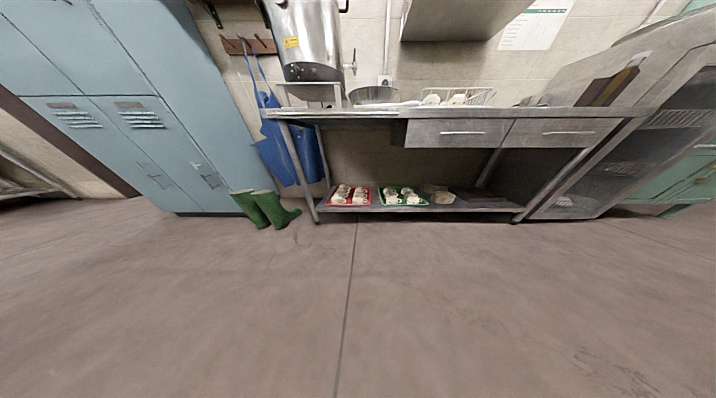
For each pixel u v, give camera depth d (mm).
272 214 794
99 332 406
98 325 421
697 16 432
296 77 523
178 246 741
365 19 678
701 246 727
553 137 547
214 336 396
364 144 1051
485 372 333
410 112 491
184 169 762
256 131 996
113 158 724
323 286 533
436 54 752
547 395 302
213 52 749
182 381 322
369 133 1003
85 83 534
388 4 638
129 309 461
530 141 556
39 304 477
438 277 566
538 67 783
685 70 452
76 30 451
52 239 798
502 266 615
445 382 319
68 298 495
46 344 382
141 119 611
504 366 341
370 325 419
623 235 814
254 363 348
